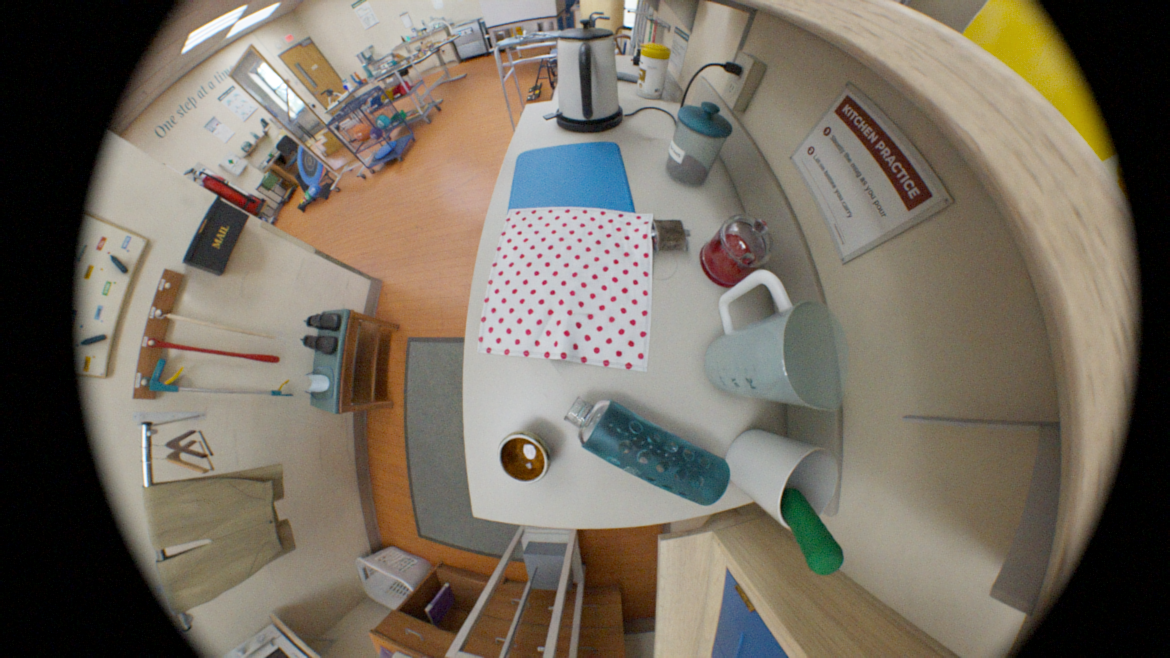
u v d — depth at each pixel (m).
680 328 0.319
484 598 0.369
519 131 0.445
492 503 0.244
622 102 0.490
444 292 1.273
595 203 0.374
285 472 0.382
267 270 0.438
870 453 0.139
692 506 0.249
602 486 0.259
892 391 0.129
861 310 0.176
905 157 0.087
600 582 0.814
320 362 0.696
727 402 0.291
